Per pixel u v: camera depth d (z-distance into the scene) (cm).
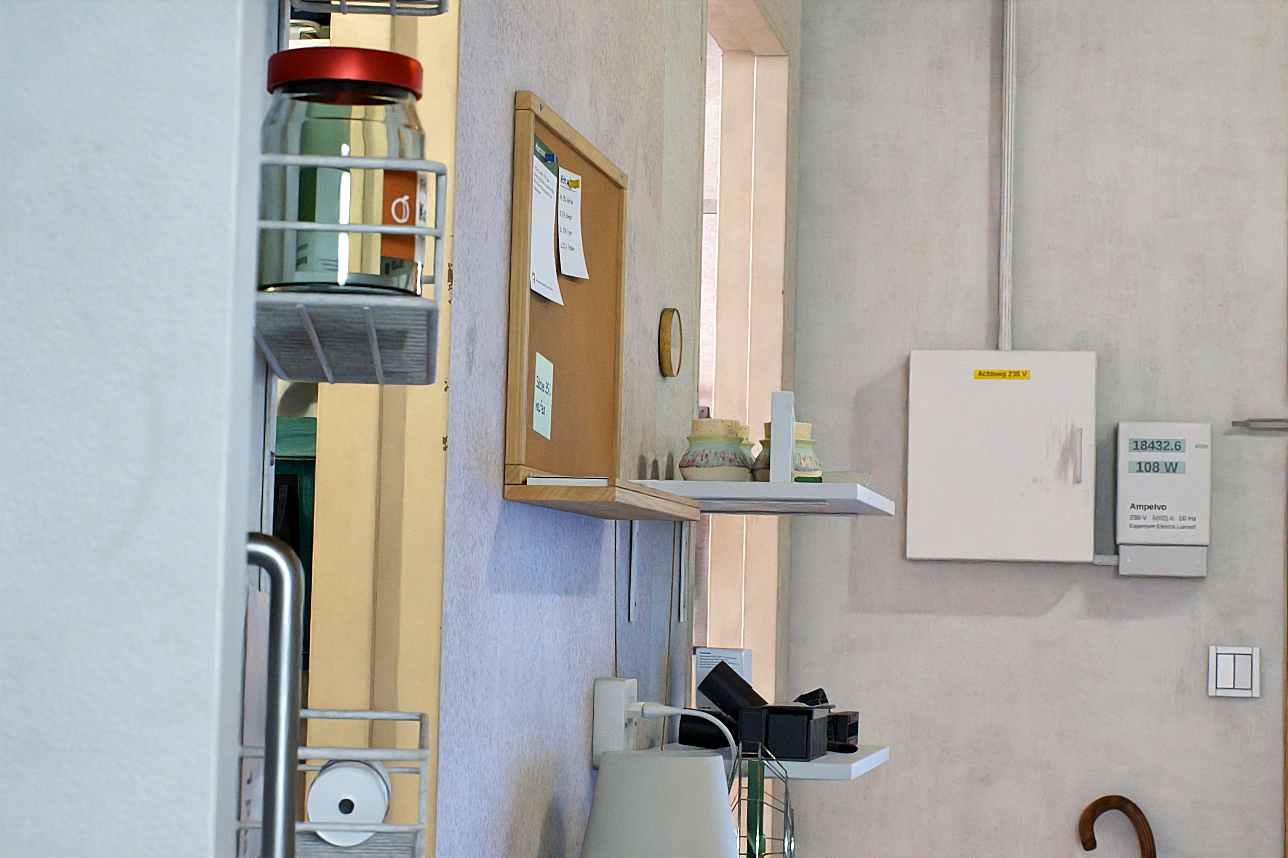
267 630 117.8
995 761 442.9
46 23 67.9
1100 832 439.0
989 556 435.8
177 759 65.9
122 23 67.5
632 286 308.7
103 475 66.7
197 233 66.7
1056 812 440.5
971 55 451.8
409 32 230.3
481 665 240.2
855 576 449.2
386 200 114.0
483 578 240.5
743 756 302.2
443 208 114.0
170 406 66.5
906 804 445.1
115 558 66.5
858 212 453.4
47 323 67.3
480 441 238.8
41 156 67.6
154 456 66.5
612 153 296.1
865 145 454.0
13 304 67.5
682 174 341.0
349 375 149.5
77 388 67.0
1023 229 448.1
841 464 451.0
